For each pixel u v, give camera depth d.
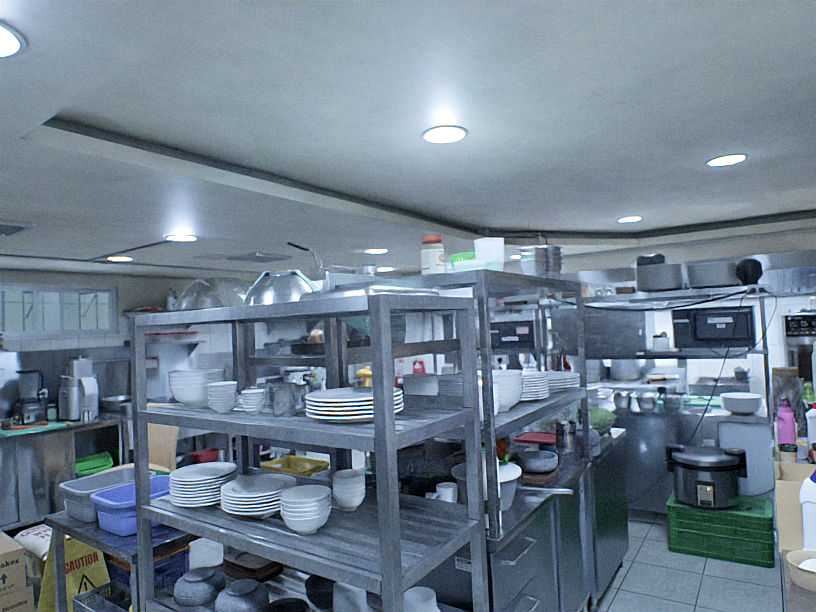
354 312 1.995
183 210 2.803
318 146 2.355
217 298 1.914
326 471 4.459
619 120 2.199
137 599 2.007
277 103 1.885
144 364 1.998
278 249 4.311
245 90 1.769
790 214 4.507
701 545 3.306
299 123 2.080
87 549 2.714
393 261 5.484
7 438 3.964
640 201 3.805
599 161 2.776
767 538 3.103
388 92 1.841
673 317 3.835
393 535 1.294
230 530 1.692
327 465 4.586
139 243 3.716
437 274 1.859
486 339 1.749
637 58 1.666
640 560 3.304
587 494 2.679
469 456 1.692
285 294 1.704
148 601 1.935
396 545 1.302
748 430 3.511
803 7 1.399
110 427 4.787
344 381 2.105
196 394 1.928
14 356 4.614
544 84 1.831
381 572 1.303
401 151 2.478
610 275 5.372
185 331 6.048
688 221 4.730
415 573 1.362
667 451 3.514
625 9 1.391
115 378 5.259
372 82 1.759
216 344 6.382
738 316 3.564
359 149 2.422
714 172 3.085
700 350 3.725
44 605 2.657
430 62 1.641
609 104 2.027
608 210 4.083
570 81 1.815
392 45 1.529
